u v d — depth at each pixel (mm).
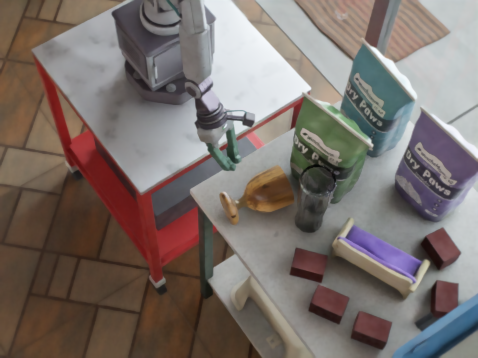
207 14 1964
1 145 2820
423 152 1782
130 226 2439
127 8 1966
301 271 1827
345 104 1976
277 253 1888
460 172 1743
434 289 1821
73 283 2576
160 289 2512
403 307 1832
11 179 2755
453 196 1804
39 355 2459
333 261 1882
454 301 1788
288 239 1907
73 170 2691
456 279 1869
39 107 2903
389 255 1840
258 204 1876
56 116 2413
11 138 2835
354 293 1845
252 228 1918
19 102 2911
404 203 1963
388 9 2157
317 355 1771
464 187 1779
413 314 1824
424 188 1849
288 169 2001
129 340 2489
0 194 2726
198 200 1952
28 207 2704
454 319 1681
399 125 1919
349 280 1860
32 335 2489
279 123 2898
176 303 2553
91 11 3128
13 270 2592
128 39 1960
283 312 1818
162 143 2030
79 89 2104
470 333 1802
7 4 3133
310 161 1852
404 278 1761
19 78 2963
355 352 1777
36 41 3049
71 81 2116
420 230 1928
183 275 2600
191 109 2083
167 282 2587
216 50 2180
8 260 2609
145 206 2033
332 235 1915
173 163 2002
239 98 2104
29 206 2706
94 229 2671
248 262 1875
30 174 2767
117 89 2107
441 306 1781
